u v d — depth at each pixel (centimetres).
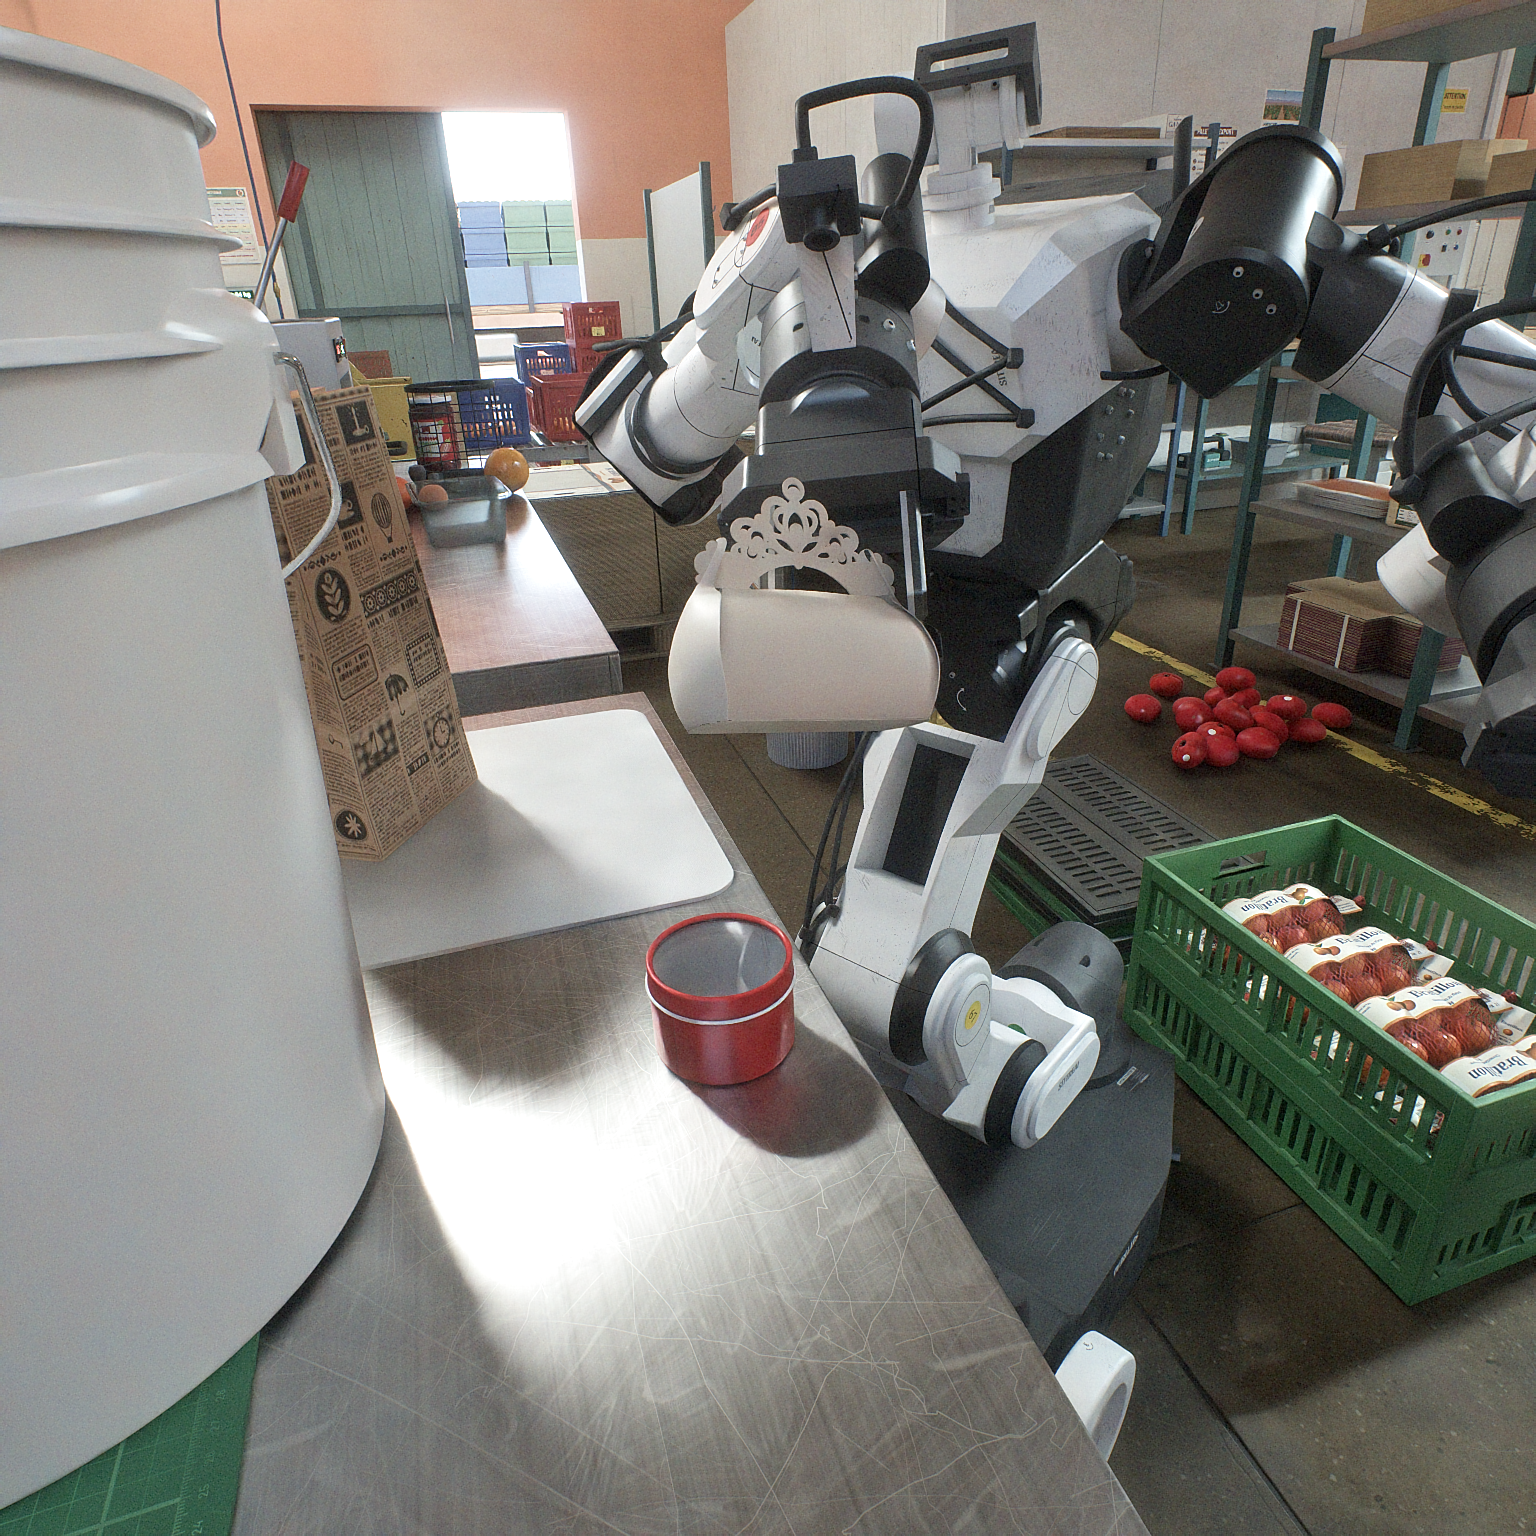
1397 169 266.5
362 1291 35.6
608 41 682.3
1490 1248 131.0
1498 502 48.0
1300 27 484.3
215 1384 32.4
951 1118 114.6
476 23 655.6
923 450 48.0
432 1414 31.6
